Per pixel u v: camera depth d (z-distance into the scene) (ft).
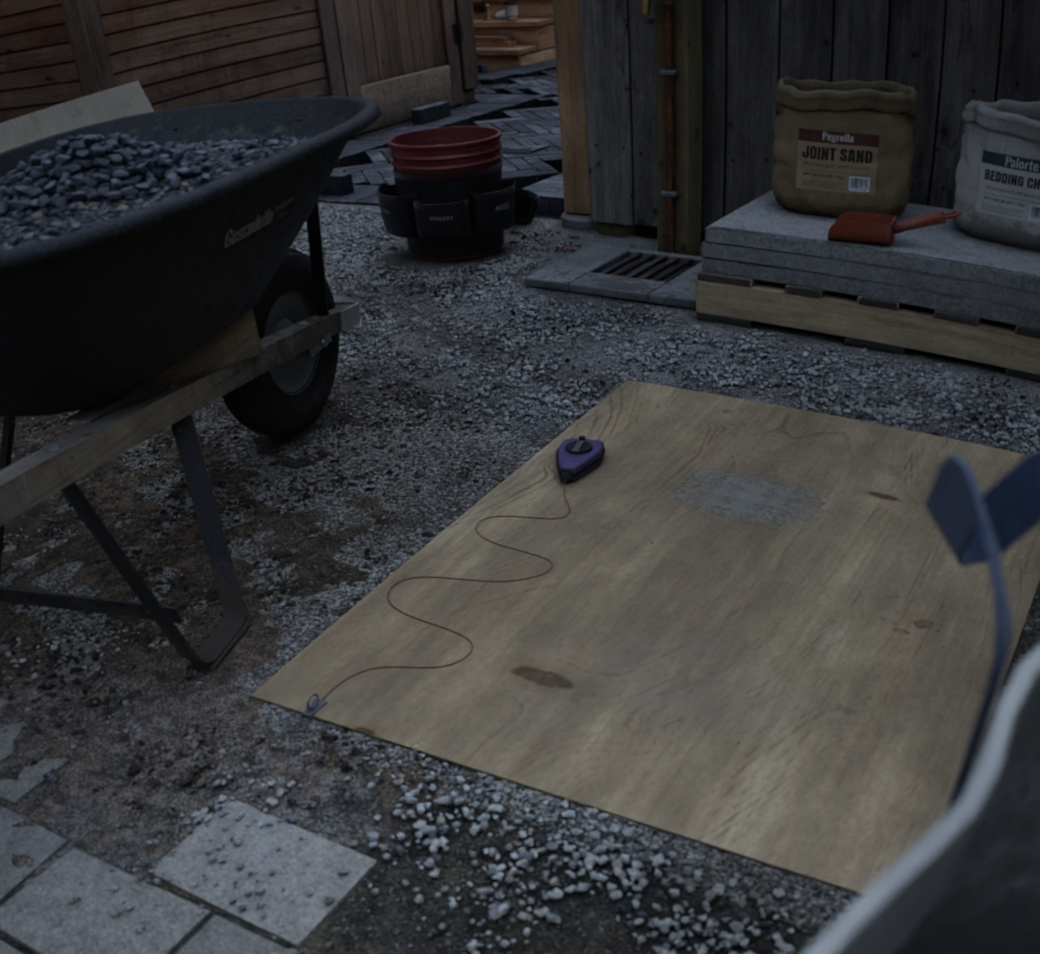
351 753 4.555
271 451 6.686
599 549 5.567
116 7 10.340
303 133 5.339
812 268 7.303
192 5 11.161
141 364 4.273
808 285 7.407
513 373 7.341
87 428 4.171
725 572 5.348
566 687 4.748
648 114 8.682
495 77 18.737
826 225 7.423
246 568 5.656
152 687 4.942
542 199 11.143
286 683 4.889
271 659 5.051
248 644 5.147
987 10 6.639
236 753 4.584
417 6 14.261
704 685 4.705
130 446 4.360
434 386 7.329
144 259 3.783
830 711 4.532
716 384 7.114
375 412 7.026
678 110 8.129
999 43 6.802
